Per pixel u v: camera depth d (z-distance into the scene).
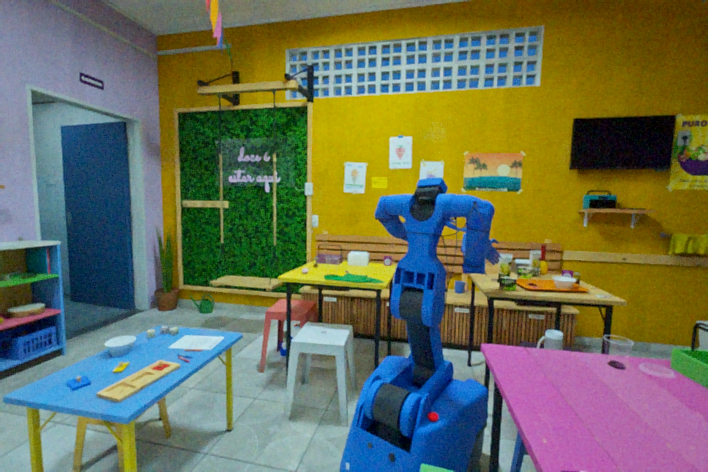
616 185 2.750
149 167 3.562
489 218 1.271
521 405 0.759
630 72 2.662
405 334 2.806
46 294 2.494
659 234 2.712
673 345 2.752
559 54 2.762
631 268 2.777
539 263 2.179
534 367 0.943
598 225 2.804
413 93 3.046
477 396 1.431
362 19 3.091
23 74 2.431
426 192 1.422
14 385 2.098
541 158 2.857
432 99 3.014
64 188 3.726
